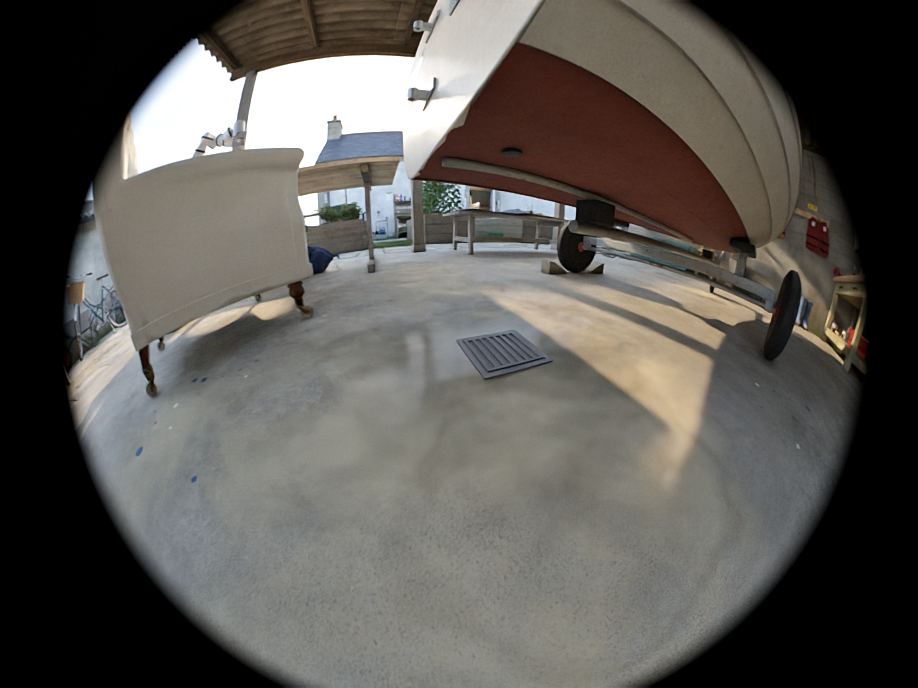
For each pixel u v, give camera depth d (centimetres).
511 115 20.7
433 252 244.1
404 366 47.0
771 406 22.0
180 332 60.5
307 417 31.8
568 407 35.6
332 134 582.6
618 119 16.8
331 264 202.7
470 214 206.3
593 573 12.2
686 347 52.3
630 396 36.5
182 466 14.2
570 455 26.9
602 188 47.0
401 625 8.4
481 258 196.3
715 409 28.4
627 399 35.8
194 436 20.5
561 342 56.7
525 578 13.2
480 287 104.4
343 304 84.9
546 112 19.1
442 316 72.2
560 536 17.0
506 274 133.2
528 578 13.2
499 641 7.1
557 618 8.6
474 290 99.7
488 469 25.9
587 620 7.5
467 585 12.9
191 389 30.6
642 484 20.4
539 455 27.5
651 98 11.0
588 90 13.6
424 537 17.7
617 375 42.8
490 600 11.4
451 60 19.4
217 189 31.7
